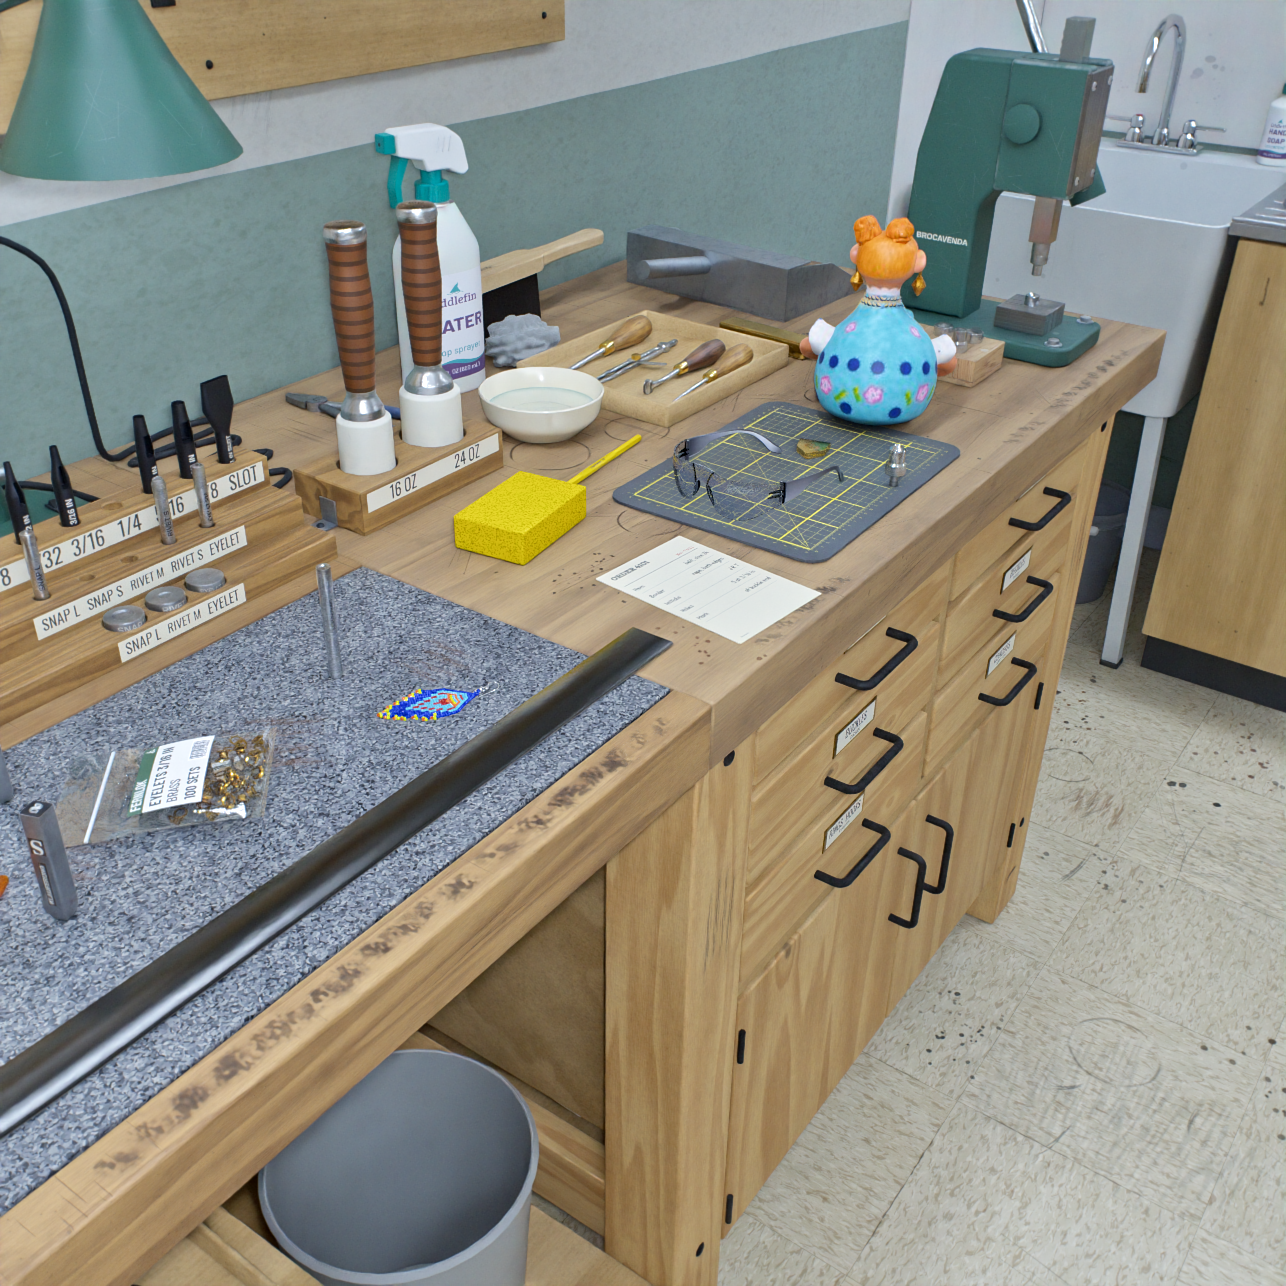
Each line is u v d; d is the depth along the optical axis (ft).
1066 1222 5.379
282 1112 2.267
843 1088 5.909
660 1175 4.303
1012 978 6.484
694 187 6.495
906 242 4.253
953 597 4.670
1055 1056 6.086
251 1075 2.193
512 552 3.668
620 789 2.884
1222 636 8.234
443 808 2.761
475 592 3.546
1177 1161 5.632
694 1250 4.579
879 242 4.260
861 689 3.967
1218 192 8.676
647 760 2.945
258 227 4.496
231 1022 2.287
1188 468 7.926
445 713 3.059
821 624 3.499
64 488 3.264
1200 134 8.963
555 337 4.989
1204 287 7.510
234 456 3.675
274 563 3.513
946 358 4.452
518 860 2.647
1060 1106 5.853
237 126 4.313
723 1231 4.778
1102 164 9.008
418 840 2.693
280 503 3.630
